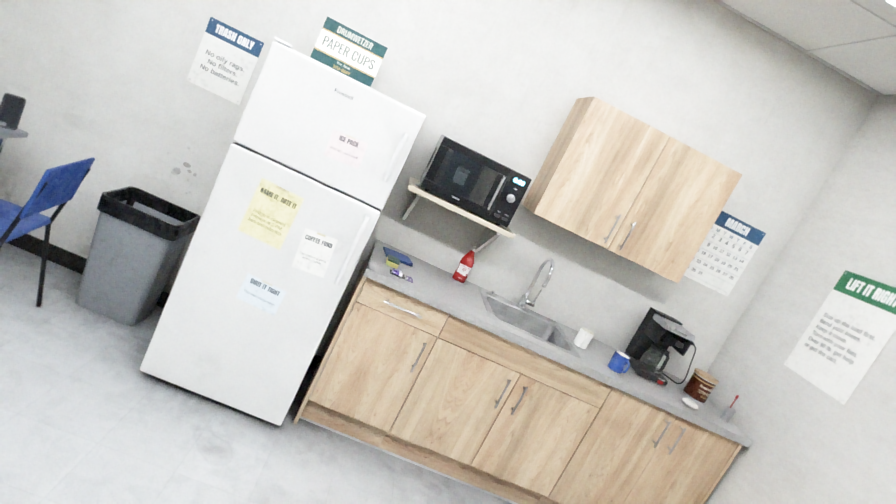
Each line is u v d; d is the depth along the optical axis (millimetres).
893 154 2823
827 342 2697
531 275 3229
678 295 3299
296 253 2411
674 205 2843
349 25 2882
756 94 3059
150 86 2902
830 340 2686
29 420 2022
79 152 2959
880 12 2315
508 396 2755
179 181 3017
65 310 2726
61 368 2343
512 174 2693
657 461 2871
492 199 2672
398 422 2753
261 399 2555
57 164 2967
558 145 2944
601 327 3321
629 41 2965
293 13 2857
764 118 3090
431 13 2888
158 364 2494
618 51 2974
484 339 2677
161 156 2983
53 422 2063
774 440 2742
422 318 2639
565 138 2873
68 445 1999
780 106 3080
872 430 2315
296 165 2329
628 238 2870
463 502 2769
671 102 3047
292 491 2298
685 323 3341
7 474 1787
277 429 2628
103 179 2995
